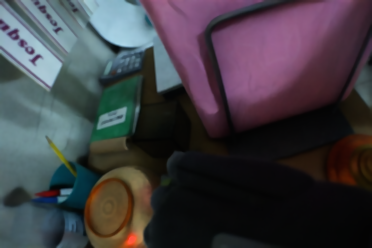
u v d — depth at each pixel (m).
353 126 0.245
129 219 0.193
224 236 0.058
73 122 0.422
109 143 0.375
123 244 0.185
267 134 0.289
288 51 0.167
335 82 0.213
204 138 0.337
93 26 0.587
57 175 0.299
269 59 0.174
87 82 0.517
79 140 0.426
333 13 0.130
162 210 0.080
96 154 0.418
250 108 0.241
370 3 0.120
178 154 0.091
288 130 0.279
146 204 0.204
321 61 0.180
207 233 0.062
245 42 0.155
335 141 0.247
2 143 0.239
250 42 0.155
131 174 0.232
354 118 0.250
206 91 0.203
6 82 0.266
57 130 0.368
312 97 0.236
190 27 0.138
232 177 0.068
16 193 0.239
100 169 0.388
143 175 0.234
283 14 0.133
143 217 0.196
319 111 0.274
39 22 0.140
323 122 0.263
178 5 0.122
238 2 0.124
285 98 0.231
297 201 0.052
